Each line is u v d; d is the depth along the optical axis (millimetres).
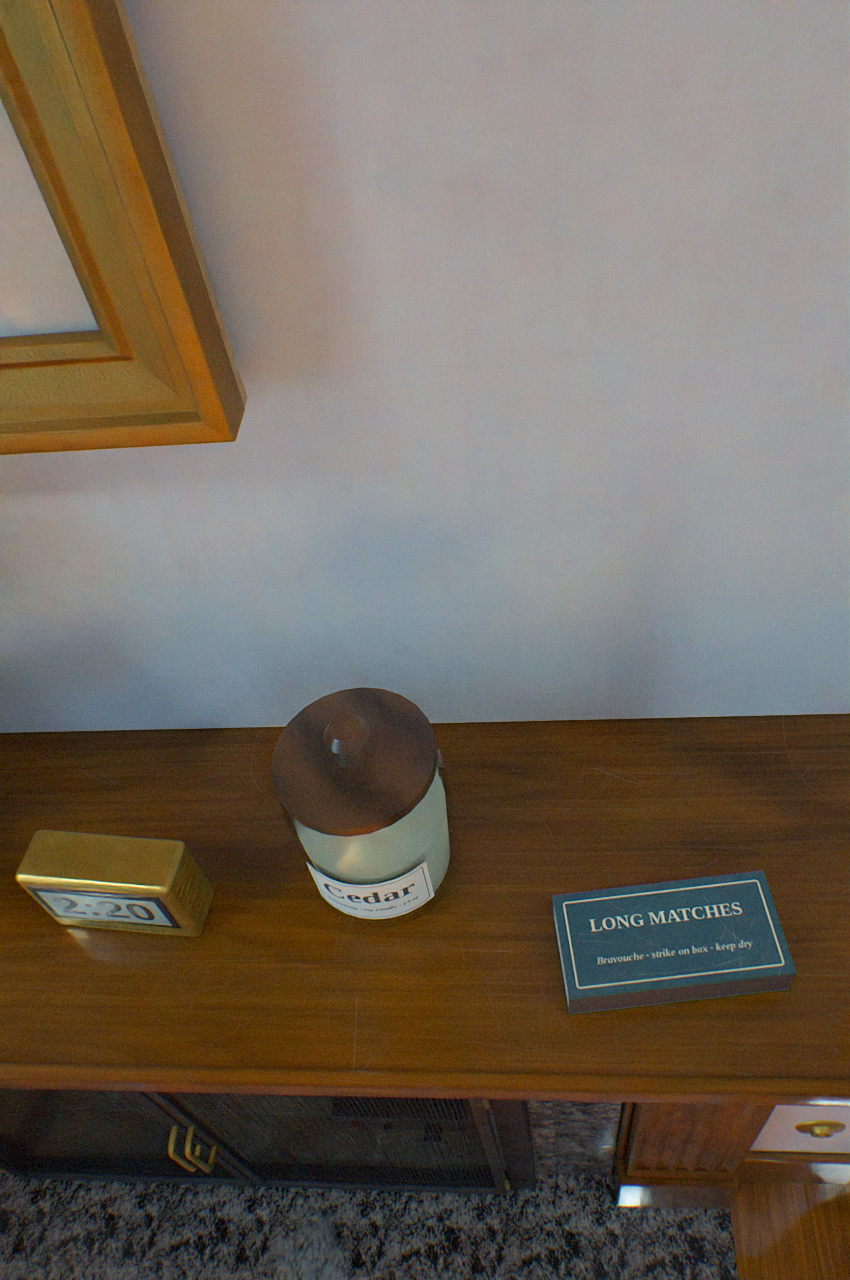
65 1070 503
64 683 611
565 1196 1572
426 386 424
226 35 321
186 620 557
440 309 395
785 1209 1531
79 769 630
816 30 311
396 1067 483
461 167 350
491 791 585
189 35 322
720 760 581
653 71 323
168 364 379
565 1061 476
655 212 360
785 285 379
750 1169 1492
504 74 326
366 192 359
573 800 574
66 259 362
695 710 600
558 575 512
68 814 607
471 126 339
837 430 431
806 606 521
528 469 458
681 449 444
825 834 542
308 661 581
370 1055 488
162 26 320
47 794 620
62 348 381
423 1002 504
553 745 602
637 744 596
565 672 576
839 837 540
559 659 567
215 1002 516
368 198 361
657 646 554
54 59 295
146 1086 506
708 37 314
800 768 572
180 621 557
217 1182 1601
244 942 537
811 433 433
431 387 424
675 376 414
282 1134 1338
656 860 543
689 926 491
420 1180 1535
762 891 499
